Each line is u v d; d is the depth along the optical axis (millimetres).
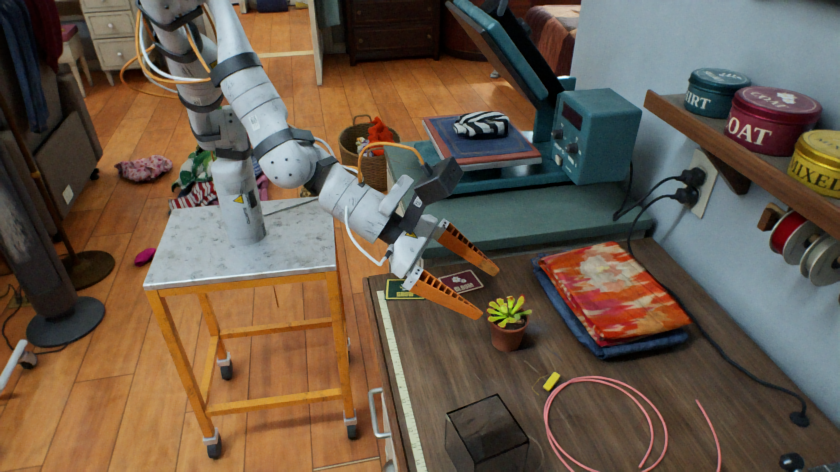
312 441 1578
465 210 1135
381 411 1665
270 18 5946
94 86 4138
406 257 773
